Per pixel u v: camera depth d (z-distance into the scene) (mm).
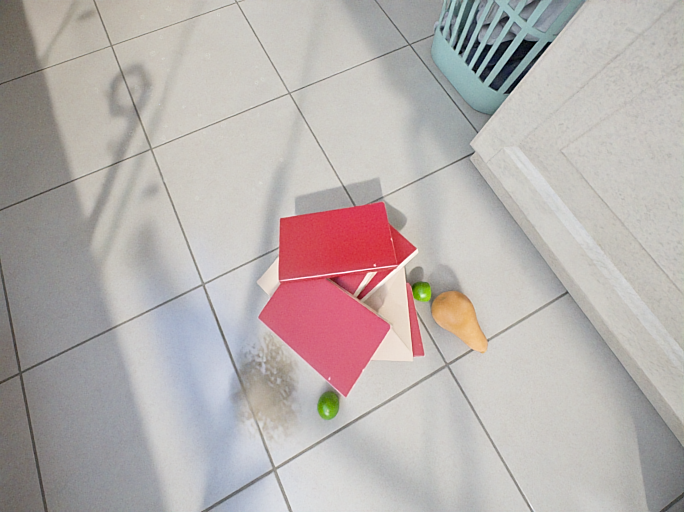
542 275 445
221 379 399
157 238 457
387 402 393
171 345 411
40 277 437
